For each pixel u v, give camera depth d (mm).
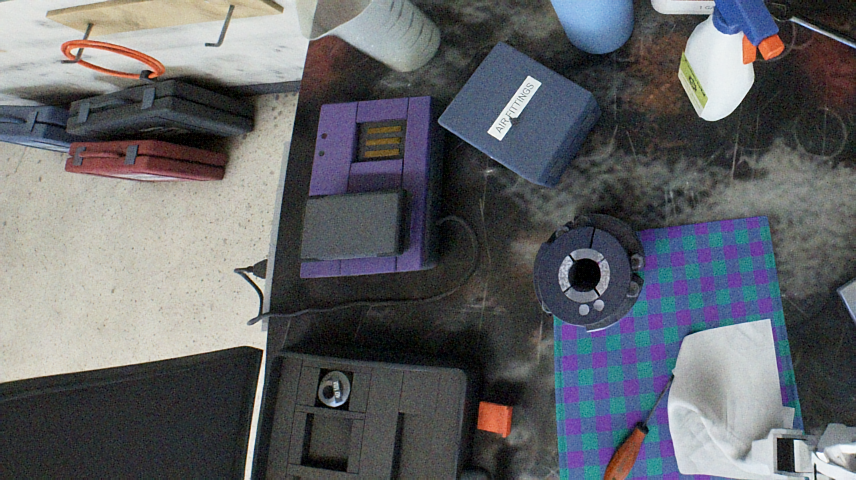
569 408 478
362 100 583
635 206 564
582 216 469
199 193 1291
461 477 417
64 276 1143
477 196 553
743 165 593
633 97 615
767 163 596
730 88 481
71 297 1125
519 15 645
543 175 485
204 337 1149
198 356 373
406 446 436
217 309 1181
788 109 626
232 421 389
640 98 615
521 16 645
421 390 446
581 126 527
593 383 489
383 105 533
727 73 465
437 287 512
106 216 1228
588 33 561
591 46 604
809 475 364
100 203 1239
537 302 516
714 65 462
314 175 497
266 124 1390
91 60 1008
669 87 624
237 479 374
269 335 474
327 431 432
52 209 1208
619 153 586
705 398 474
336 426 435
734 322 523
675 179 580
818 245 564
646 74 628
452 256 526
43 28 820
